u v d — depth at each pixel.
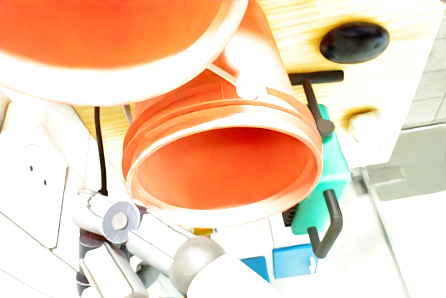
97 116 0.432
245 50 0.339
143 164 0.381
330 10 0.448
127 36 0.276
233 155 0.454
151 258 0.146
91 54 0.265
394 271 1.843
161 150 0.426
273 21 0.452
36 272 0.331
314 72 0.518
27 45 0.247
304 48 0.489
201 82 0.310
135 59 0.261
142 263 0.228
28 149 0.296
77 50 0.264
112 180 0.645
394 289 1.798
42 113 0.445
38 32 0.257
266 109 0.291
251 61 0.332
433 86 1.935
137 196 0.358
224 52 0.331
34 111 0.428
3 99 0.291
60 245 0.323
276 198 0.405
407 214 1.909
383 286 1.812
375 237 1.948
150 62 0.256
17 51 0.239
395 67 0.532
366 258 1.896
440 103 2.050
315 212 0.502
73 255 0.341
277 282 1.891
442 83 1.924
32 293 0.364
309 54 0.497
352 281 1.845
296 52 0.493
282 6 0.437
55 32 0.266
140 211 0.154
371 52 0.475
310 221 0.523
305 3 0.437
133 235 0.149
